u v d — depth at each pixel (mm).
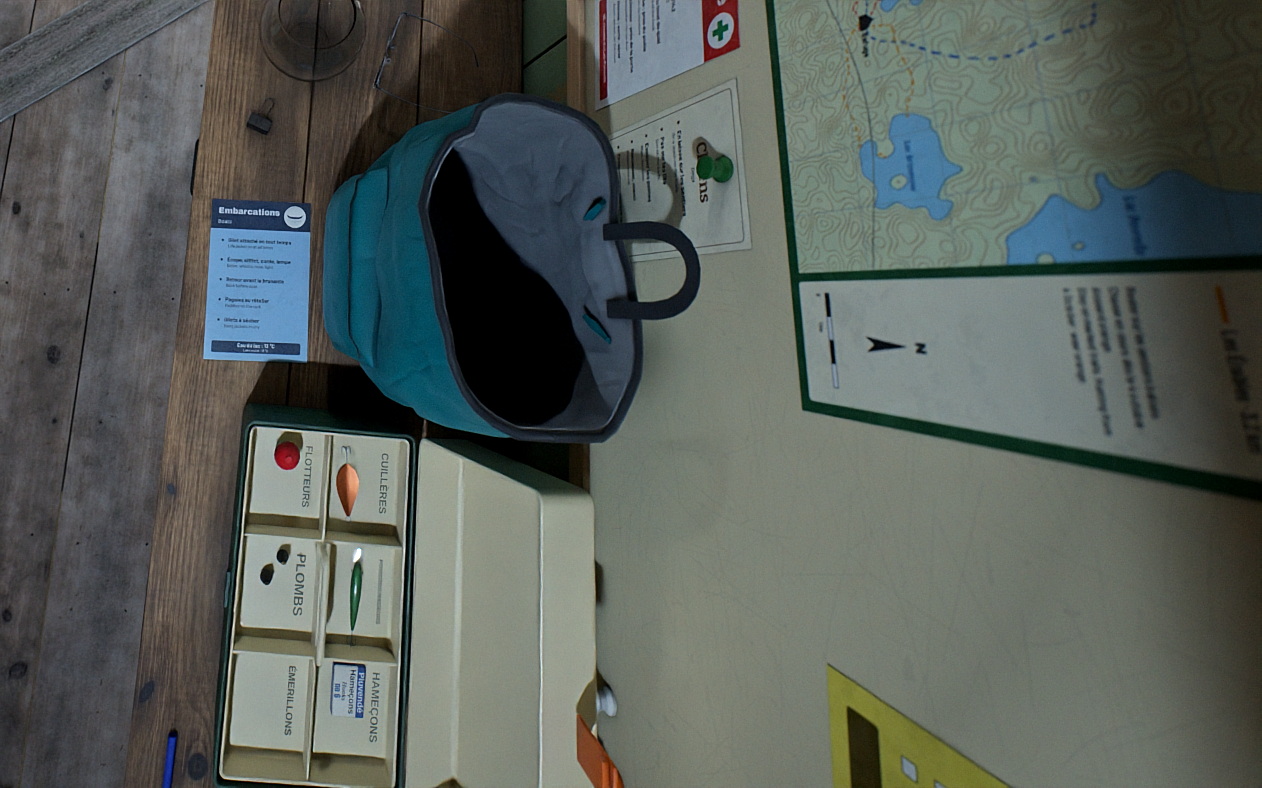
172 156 1839
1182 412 269
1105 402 293
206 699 791
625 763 585
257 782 682
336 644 738
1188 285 271
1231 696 249
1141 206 287
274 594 747
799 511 439
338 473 772
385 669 737
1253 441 250
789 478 449
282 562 733
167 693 790
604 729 619
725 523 500
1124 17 299
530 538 639
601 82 739
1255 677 244
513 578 653
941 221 368
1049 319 315
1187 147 275
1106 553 288
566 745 529
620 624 612
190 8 1925
